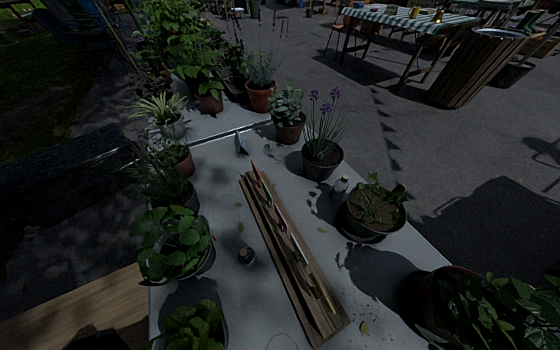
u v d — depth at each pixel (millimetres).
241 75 955
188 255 308
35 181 1042
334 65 3016
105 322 420
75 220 1243
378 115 2003
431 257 415
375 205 406
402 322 342
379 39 3962
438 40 3200
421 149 1627
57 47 4160
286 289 381
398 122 1907
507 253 1039
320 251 429
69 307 441
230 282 392
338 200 521
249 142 702
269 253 429
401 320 344
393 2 4834
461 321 232
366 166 1507
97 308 438
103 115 2143
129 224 1214
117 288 465
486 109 2030
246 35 4471
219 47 1372
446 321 262
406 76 2199
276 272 402
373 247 433
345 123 1918
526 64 2224
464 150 1605
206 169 613
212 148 684
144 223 307
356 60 3146
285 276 383
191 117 830
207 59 638
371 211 394
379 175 1440
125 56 3603
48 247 1125
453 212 1215
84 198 1262
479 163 1499
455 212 1214
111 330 404
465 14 5514
